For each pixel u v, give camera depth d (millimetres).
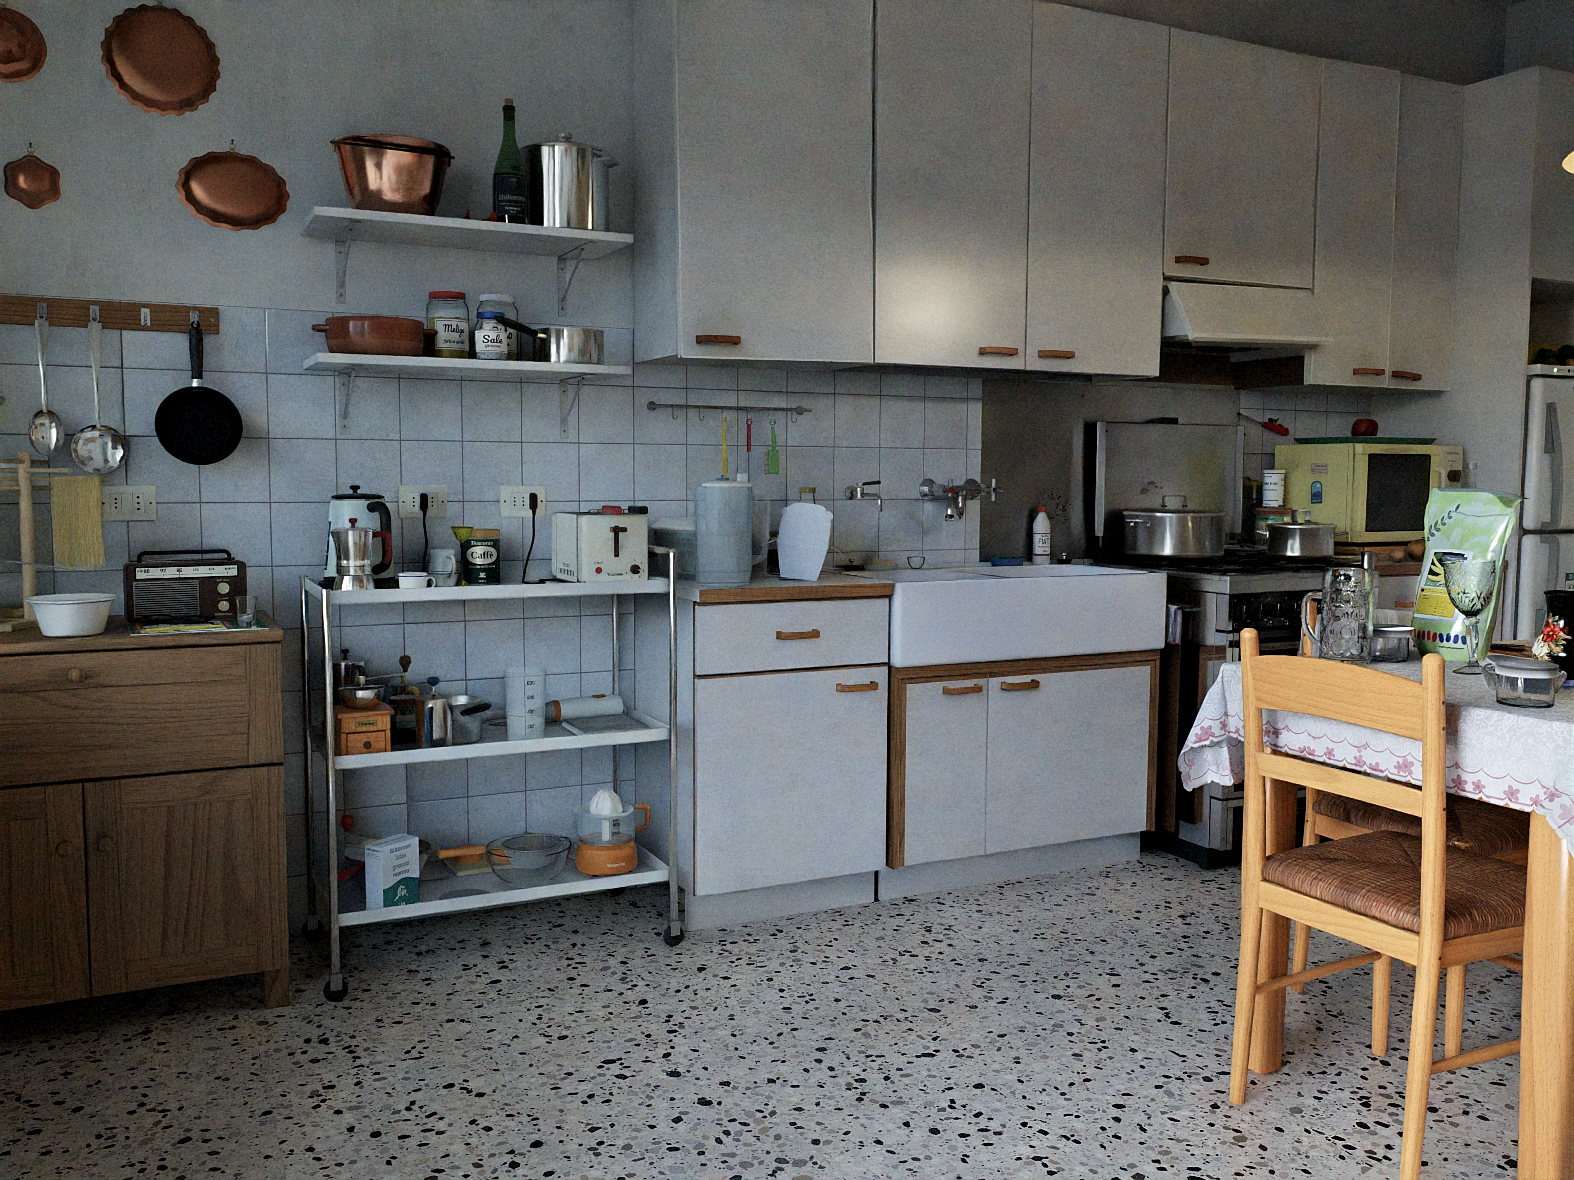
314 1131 2233
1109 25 3630
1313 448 4234
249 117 2992
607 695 3310
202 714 2612
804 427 3668
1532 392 4140
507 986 2868
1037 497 4038
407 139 2884
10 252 2806
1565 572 4239
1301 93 3963
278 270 3043
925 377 3831
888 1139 2216
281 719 2675
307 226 2932
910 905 3421
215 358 2992
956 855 3482
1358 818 2678
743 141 3176
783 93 3213
